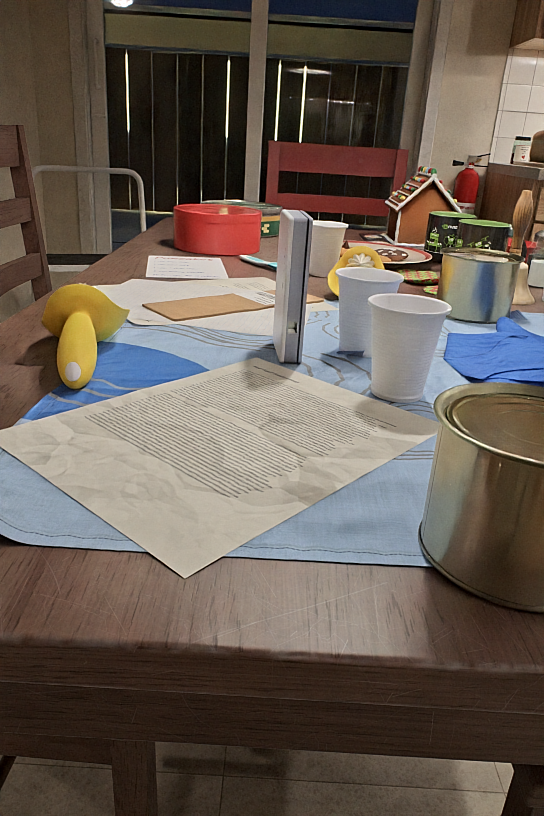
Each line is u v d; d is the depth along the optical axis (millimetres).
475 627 300
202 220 1154
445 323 817
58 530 349
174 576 321
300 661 278
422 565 340
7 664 282
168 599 305
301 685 283
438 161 2907
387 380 547
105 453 434
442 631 296
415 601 314
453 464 316
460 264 811
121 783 613
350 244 1291
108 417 488
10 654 279
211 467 425
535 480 287
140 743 592
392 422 512
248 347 673
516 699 284
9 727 352
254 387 565
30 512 361
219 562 333
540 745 350
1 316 2630
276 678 282
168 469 419
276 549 346
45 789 990
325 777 1038
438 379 617
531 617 309
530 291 1046
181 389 549
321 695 285
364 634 291
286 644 282
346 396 559
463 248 885
